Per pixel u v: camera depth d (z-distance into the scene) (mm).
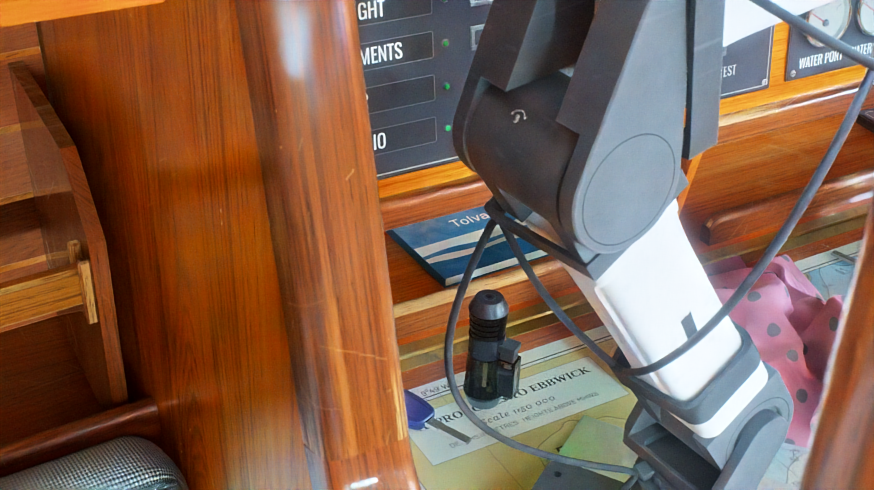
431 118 838
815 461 246
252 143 553
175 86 650
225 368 701
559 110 508
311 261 502
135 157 780
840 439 235
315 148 490
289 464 628
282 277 521
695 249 1143
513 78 533
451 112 844
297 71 479
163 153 710
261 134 500
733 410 684
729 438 696
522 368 977
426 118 836
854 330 226
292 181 491
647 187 524
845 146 1339
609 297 590
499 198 579
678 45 493
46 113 904
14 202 1029
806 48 993
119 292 948
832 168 1293
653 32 481
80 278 855
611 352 952
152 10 655
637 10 476
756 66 973
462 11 818
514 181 535
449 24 817
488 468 874
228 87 566
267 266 578
